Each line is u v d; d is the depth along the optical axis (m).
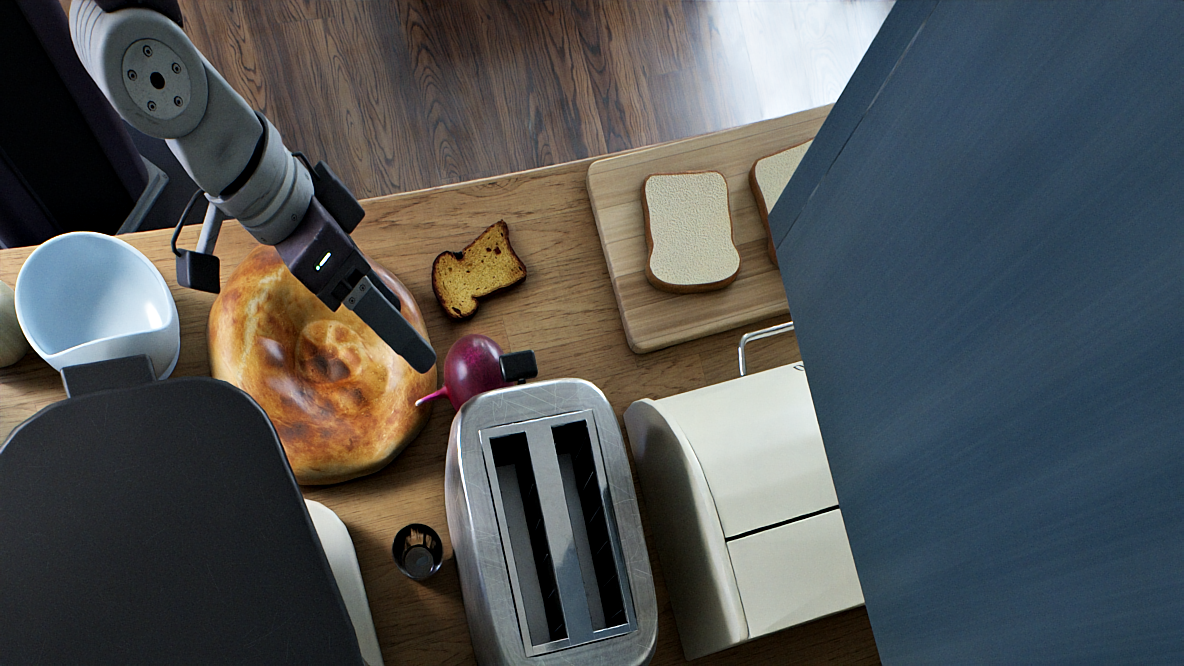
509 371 0.789
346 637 0.562
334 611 0.562
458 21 1.937
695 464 0.806
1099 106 0.304
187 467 0.553
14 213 1.309
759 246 1.003
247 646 0.551
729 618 0.802
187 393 0.557
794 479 0.816
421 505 0.928
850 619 1.007
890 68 0.395
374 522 0.917
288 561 0.559
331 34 1.885
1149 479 0.316
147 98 0.601
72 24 0.606
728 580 0.789
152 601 0.544
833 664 0.999
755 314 0.996
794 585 0.801
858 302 0.453
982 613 0.416
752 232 1.002
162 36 0.588
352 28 1.894
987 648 0.419
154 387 0.554
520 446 0.793
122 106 0.597
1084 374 0.331
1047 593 0.374
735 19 2.057
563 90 1.969
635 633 0.763
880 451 0.464
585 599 0.756
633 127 1.993
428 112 1.910
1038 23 0.320
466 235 0.960
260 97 1.848
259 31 1.858
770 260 1.004
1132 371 0.312
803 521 0.807
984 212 0.360
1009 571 0.392
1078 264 0.324
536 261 0.972
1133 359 0.311
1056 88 0.318
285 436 0.867
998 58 0.339
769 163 0.998
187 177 1.569
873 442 0.468
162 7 0.587
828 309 0.481
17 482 0.536
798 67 2.077
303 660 0.556
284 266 0.873
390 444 0.890
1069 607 0.364
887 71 0.398
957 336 0.389
